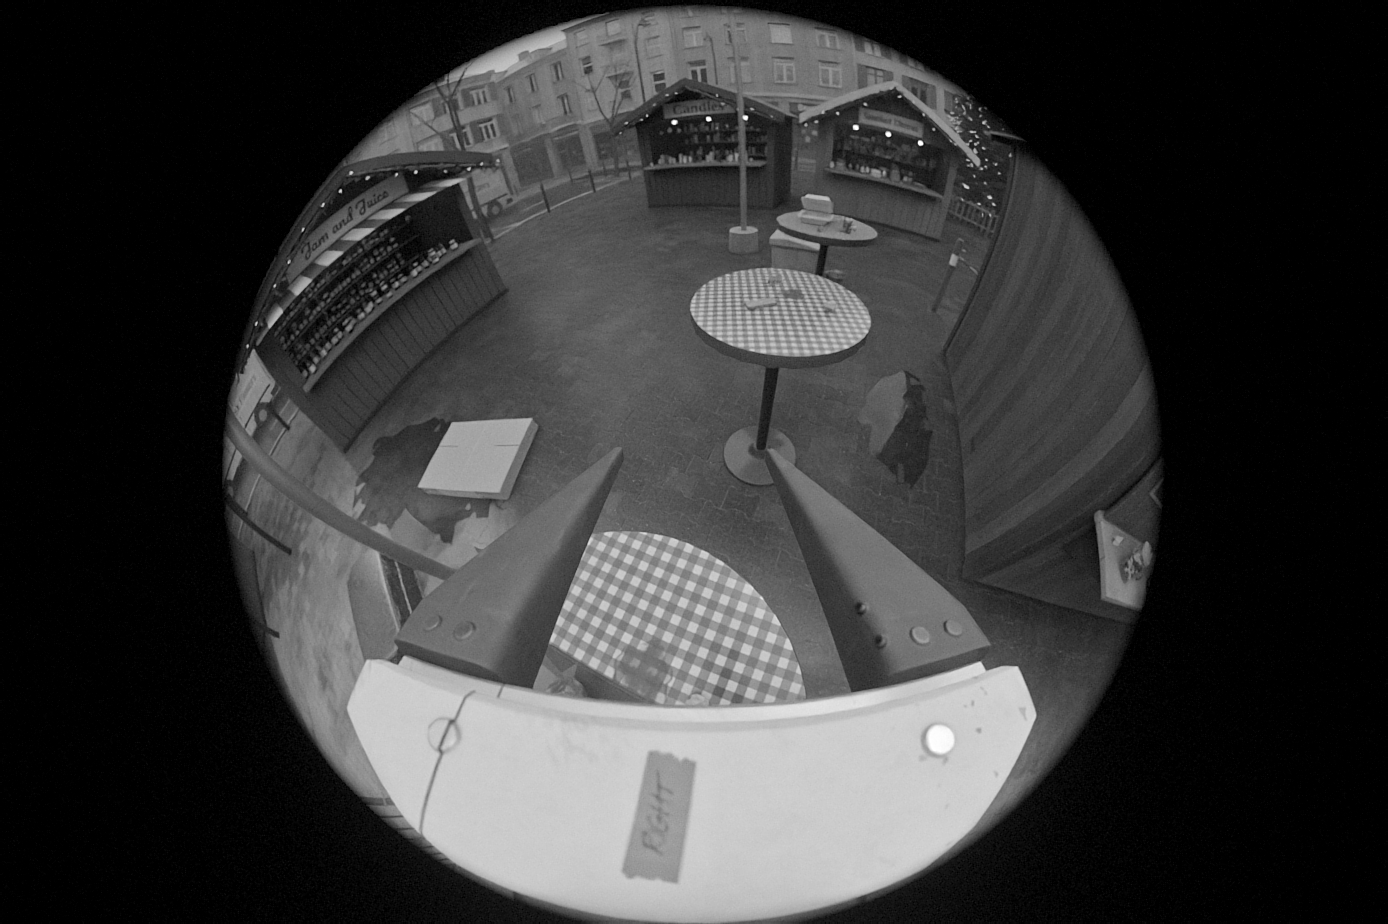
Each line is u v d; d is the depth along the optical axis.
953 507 1.639
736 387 2.339
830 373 2.351
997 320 1.501
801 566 1.575
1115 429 0.505
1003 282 1.390
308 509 0.623
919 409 2.083
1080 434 0.725
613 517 1.833
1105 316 0.483
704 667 0.496
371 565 1.382
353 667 1.291
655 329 2.889
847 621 0.062
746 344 0.964
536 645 0.060
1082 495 0.667
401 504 2.043
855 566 0.069
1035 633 1.116
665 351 2.674
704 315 1.083
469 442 2.173
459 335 3.487
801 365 0.941
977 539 1.382
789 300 1.107
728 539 1.698
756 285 1.193
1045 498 0.910
